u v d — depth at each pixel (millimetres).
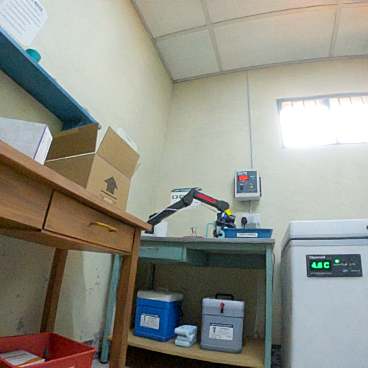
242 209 1913
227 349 1162
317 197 1746
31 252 955
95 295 1335
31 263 949
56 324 1037
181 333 1248
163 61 2461
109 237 773
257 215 1824
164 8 1917
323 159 1839
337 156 1807
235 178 1926
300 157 1913
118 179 946
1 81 824
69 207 611
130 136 1815
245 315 1602
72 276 1177
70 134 897
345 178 1722
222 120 2321
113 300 1360
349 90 1984
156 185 2236
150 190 2112
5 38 677
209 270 1813
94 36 1389
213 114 2387
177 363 1365
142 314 1390
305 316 878
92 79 1385
